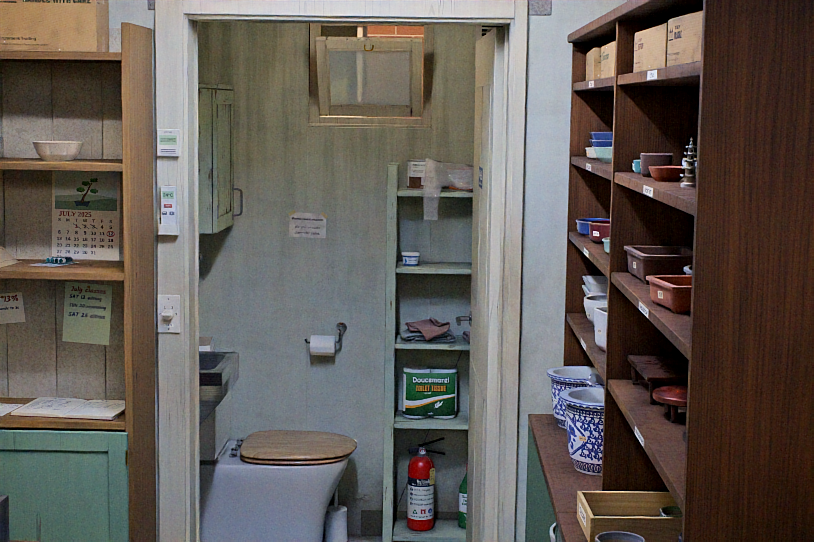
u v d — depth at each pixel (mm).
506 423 4105
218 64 5498
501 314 4174
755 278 2014
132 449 3816
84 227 4039
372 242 5571
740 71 1979
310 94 5548
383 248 5573
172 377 4111
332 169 5538
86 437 3792
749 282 2015
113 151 4011
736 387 2035
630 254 2921
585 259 4002
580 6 3965
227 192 5415
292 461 5231
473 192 5090
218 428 5293
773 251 2009
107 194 4025
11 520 3832
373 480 5691
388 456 5417
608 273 3027
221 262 5595
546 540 4107
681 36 2294
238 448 5368
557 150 4017
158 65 4000
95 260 4044
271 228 5573
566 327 4027
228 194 5442
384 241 5569
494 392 4261
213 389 4681
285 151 5534
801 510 2055
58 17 3706
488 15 3960
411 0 3960
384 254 5576
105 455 3804
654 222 2996
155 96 4025
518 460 4133
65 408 3925
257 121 5522
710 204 2003
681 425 2604
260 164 5543
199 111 5084
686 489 2056
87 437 3792
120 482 3806
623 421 3051
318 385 5648
